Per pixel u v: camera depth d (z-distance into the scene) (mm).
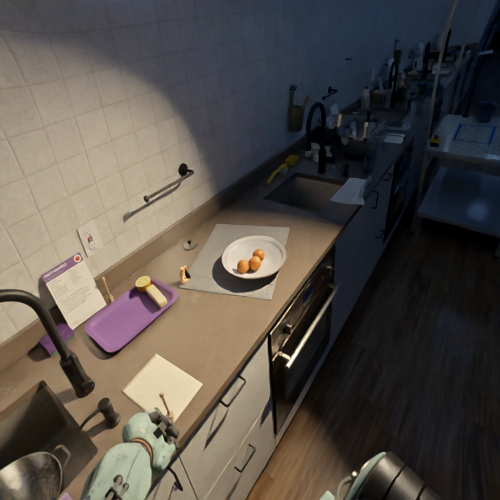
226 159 1710
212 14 1392
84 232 1146
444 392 1761
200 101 1463
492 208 2784
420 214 2862
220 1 1410
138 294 1244
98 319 1144
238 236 1508
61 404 991
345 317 2089
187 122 1430
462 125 2980
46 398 1002
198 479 975
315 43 2197
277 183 1942
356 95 3078
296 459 1580
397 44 3870
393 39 3685
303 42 2066
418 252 2775
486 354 1920
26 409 959
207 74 1458
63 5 927
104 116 1110
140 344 1052
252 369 1105
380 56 3423
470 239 2843
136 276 1345
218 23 1434
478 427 1608
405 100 3183
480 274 2475
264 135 1952
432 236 2938
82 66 1004
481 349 1950
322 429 1685
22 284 1011
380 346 2059
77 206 1109
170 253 1456
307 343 1750
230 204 1783
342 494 1434
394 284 2494
